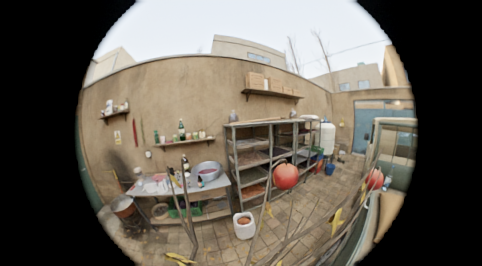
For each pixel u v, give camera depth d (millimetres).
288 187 232
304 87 2378
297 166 2140
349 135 2817
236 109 1632
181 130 1195
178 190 857
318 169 2190
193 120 1364
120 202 515
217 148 1566
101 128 514
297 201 1445
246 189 1549
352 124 2643
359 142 2402
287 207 1361
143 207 947
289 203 1448
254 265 83
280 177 239
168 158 1233
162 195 724
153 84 995
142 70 838
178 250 492
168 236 646
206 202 1356
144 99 962
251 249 113
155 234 571
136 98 884
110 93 558
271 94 1822
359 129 2381
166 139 1204
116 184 672
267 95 1860
